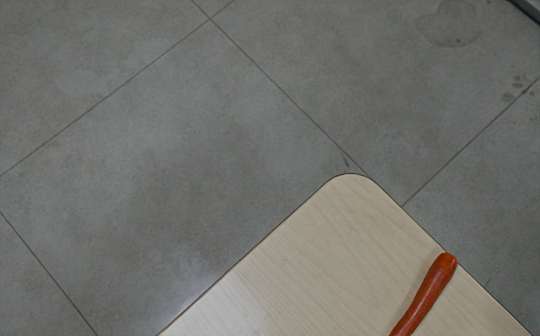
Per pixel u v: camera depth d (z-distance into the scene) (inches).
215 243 59.76
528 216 60.64
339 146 63.35
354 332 28.54
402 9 69.17
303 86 65.83
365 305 28.97
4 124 64.30
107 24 68.58
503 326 28.64
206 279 58.52
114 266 59.01
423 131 63.91
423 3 69.43
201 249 59.55
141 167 62.59
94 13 69.07
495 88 65.62
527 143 63.38
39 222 60.58
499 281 58.41
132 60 66.98
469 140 63.52
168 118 64.53
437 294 28.34
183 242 59.81
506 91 65.48
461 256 59.25
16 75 66.32
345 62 66.84
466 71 66.36
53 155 63.07
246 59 67.02
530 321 57.12
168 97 65.40
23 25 68.50
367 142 63.50
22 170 62.50
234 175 62.25
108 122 64.38
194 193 61.58
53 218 60.72
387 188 61.71
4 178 62.21
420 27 68.33
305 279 29.41
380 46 67.52
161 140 63.64
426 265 29.64
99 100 65.28
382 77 66.17
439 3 69.41
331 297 29.11
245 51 67.37
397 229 30.27
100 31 68.26
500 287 58.21
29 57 67.09
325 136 63.75
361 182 31.15
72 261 59.20
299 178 62.12
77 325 57.10
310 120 64.41
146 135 63.85
